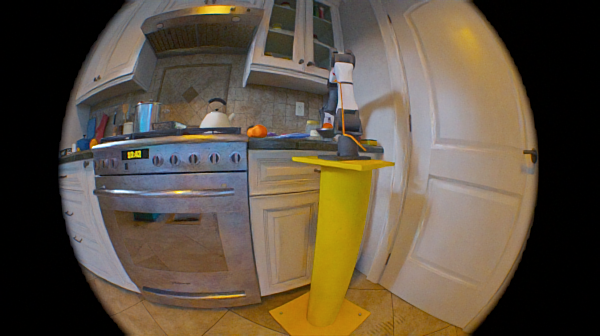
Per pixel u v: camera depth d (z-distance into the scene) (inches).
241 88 41.79
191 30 21.26
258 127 23.37
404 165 28.38
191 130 18.64
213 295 19.75
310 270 30.56
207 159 18.78
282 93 47.61
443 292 14.28
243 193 21.27
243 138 19.90
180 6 15.72
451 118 17.88
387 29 24.35
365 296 28.30
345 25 37.73
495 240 7.26
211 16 18.59
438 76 18.10
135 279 11.76
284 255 27.14
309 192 27.45
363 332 17.18
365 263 37.42
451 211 18.38
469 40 7.08
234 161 19.49
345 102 18.30
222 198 20.01
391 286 27.77
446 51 13.94
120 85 16.99
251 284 23.31
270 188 24.53
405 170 28.29
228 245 20.95
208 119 29.95
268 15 28.31
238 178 20.73
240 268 22.12
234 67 39.48
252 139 21.43
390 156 32.24
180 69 31.68
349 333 17.48
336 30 38.06
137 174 14.92
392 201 30.94
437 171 21.76
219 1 20.98
